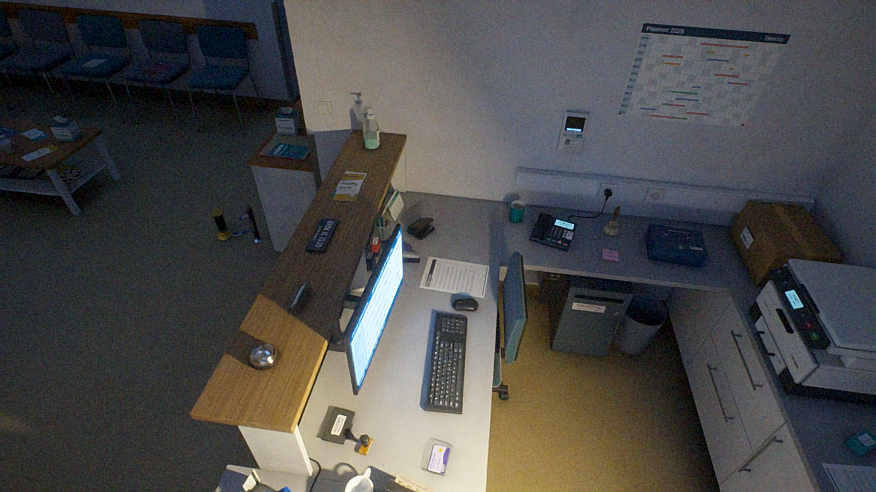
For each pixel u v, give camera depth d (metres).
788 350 1.815
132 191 3.817
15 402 2.447
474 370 1.839
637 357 2.802
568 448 2.376
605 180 2.442
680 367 2.761
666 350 2.848
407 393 1.755
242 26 4.447
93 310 2.909
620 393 2.619
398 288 1.931
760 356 1.949
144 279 3.114
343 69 2.285
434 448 1.600
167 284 3.090
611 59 2.093
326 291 1.636
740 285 2.241
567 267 2.288
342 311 2.180
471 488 1.513
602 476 2.280
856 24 1.884
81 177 3.636
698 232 2.383
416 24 2.103
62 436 2.325
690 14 1.937
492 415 2.493
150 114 4.777
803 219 2.282
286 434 1.338
